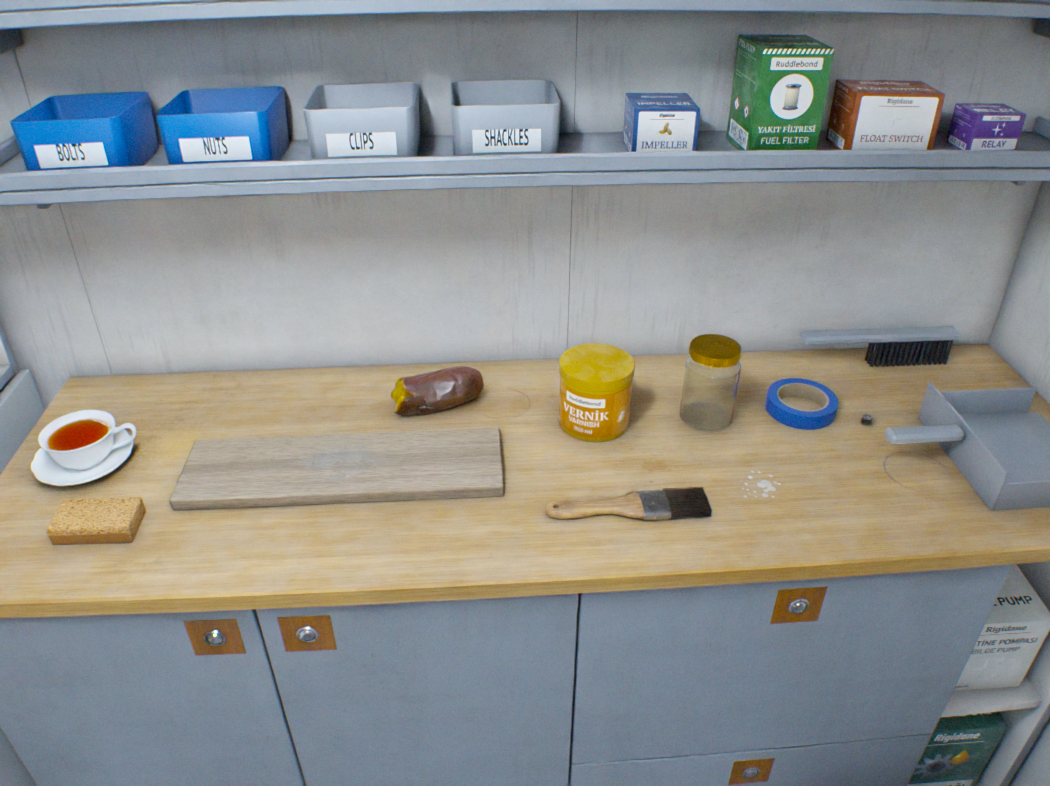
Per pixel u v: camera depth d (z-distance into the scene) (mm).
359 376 1417
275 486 1142
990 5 1005
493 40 1168
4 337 1341
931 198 1352
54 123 1023
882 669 1202
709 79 1220
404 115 1055
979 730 1423
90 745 1169
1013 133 1169
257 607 1017
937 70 1234
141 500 1108
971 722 1431
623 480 1187
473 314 1411
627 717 1216
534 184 1096
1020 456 1221
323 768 1235
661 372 1429
